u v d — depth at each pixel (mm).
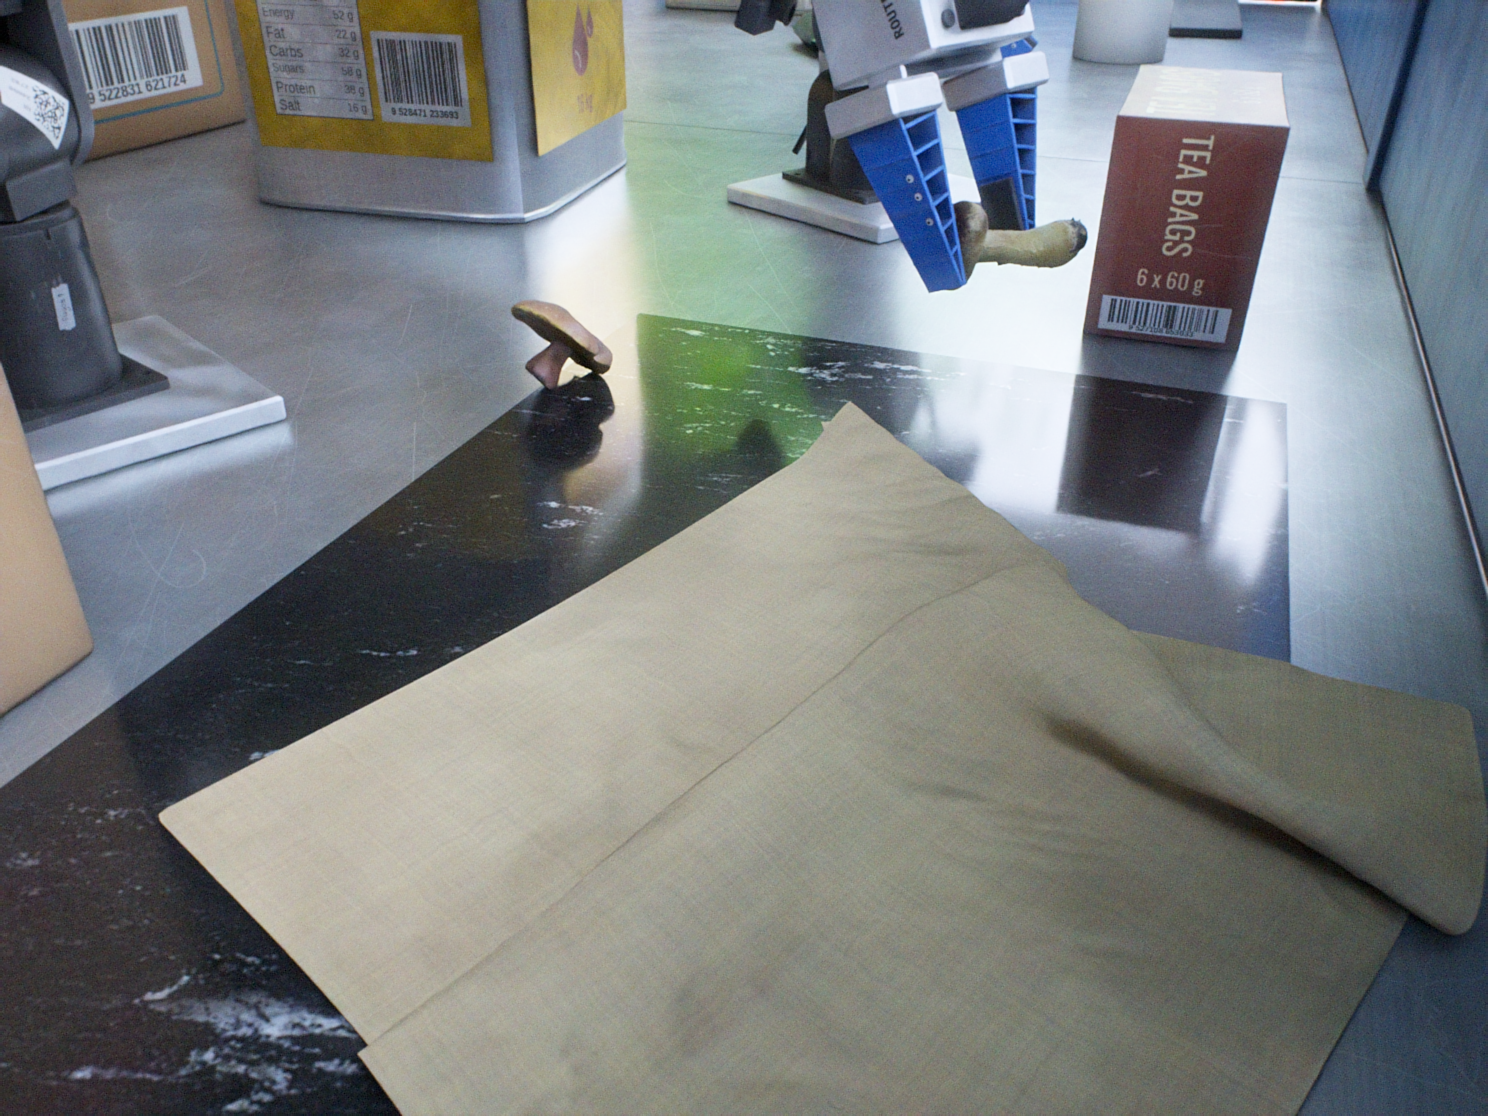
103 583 455
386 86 843
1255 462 542
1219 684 398
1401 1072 277
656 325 690
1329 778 359
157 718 382
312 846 333
